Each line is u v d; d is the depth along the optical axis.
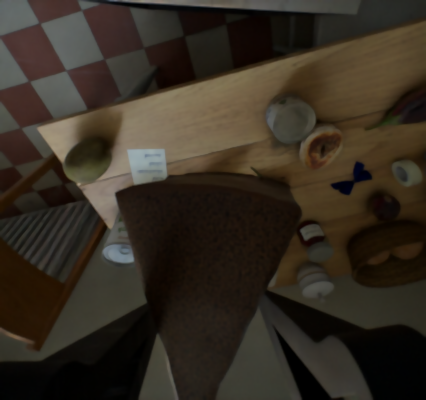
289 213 0.079
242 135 0.433
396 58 0.374
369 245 0.556
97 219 1.194
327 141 0.413
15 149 1.247
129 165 0.453
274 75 0.377
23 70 1.041
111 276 0.951
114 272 0.964
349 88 0.397
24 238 1.076
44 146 1.248
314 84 0.389
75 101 1.129
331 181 0.507
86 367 0.057
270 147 0.451
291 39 0.846
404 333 0.051
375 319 0.626
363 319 0.632
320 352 0.058
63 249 0.939
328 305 0.679
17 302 0.576
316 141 0.411
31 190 1.400
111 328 0.080
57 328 0.825
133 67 1.062
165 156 0.447
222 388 0.587
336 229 0.596
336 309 0.666
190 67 1.077
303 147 0.420
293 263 0.666
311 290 0.611
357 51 0.365
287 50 0.881
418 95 0.374
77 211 1.145
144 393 0.617
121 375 0.081
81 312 0.853
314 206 0.546
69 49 1.007
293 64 0.370
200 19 0.976
